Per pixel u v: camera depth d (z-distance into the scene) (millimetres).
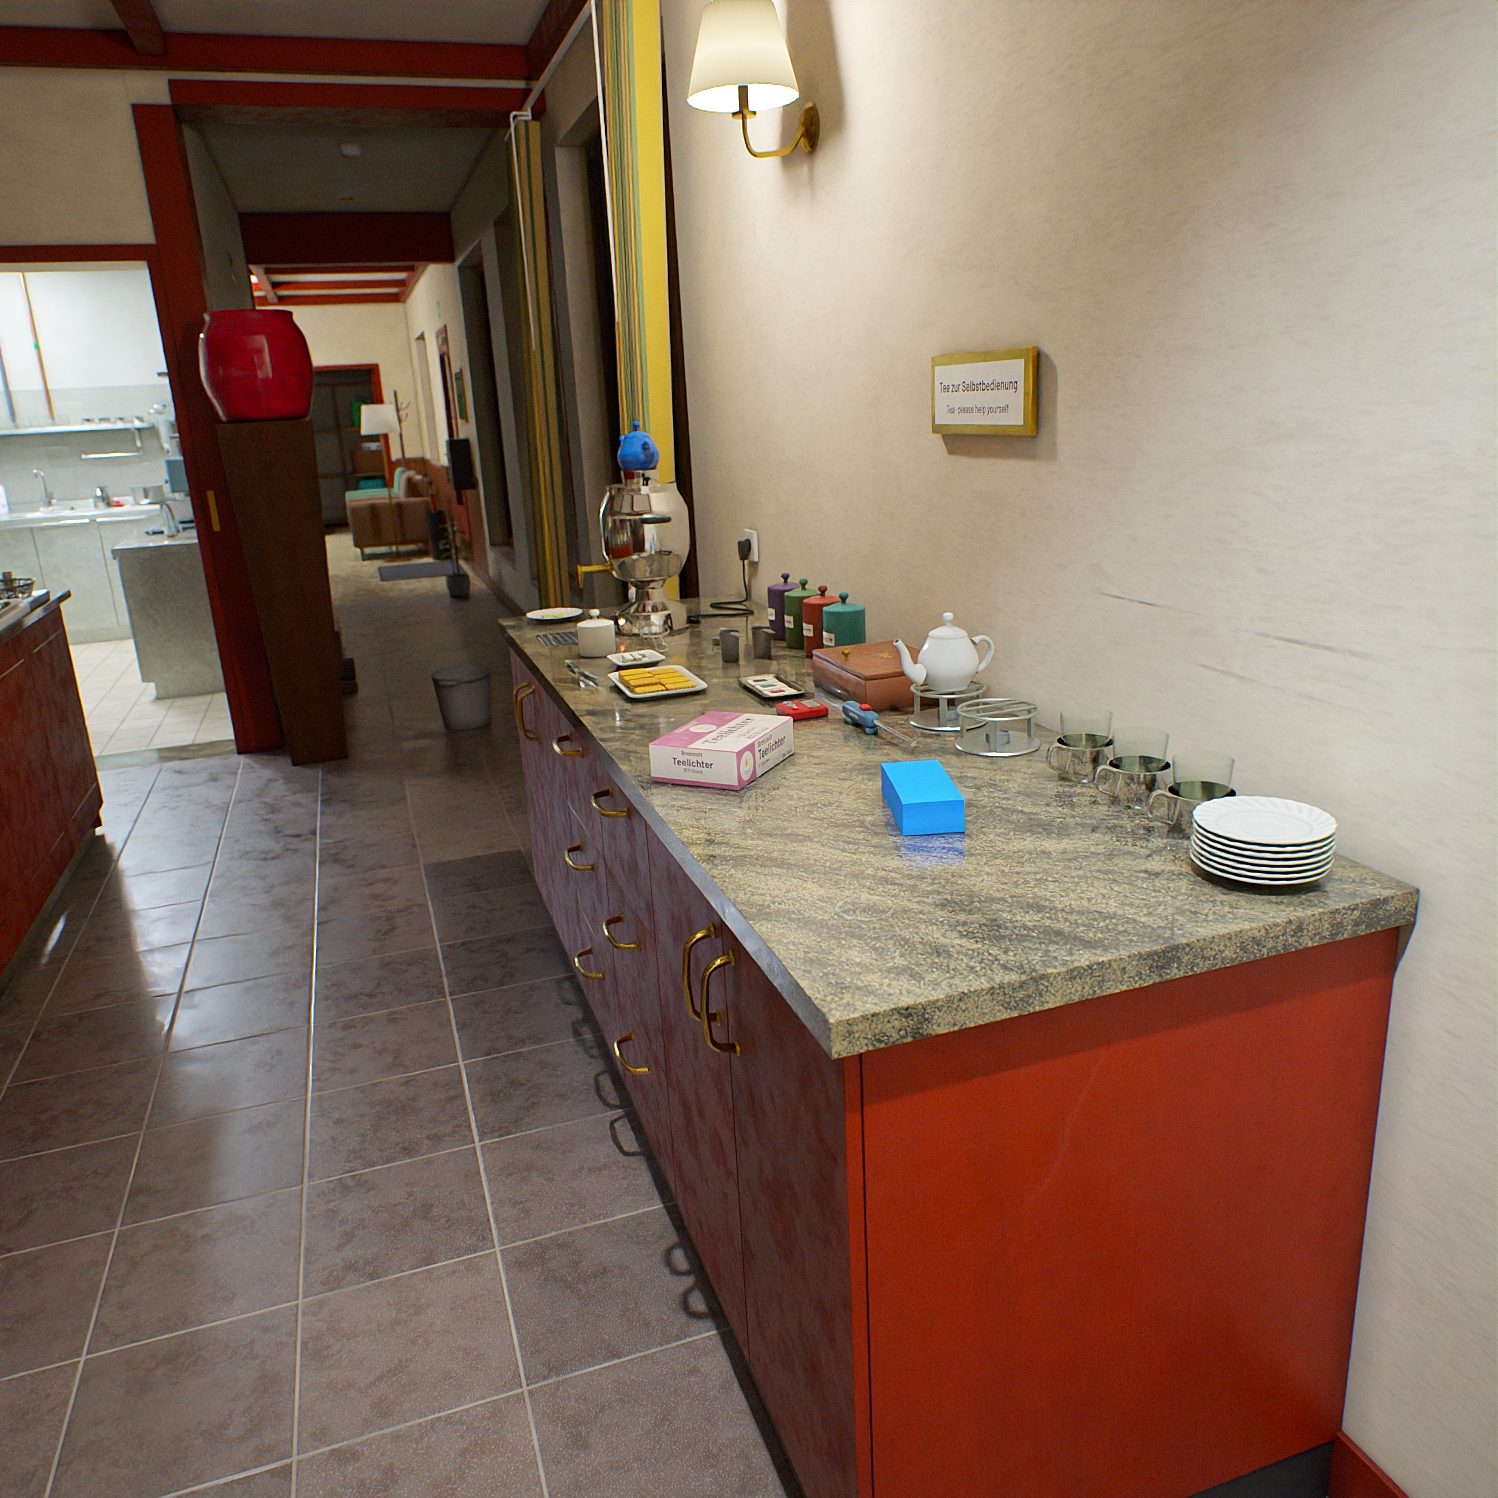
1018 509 1959
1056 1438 1356
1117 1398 1373
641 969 2058
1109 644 1771
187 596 6421
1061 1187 1258
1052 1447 1358
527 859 3913
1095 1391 1357
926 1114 1174
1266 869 1278
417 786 4744
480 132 6456
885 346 2338
